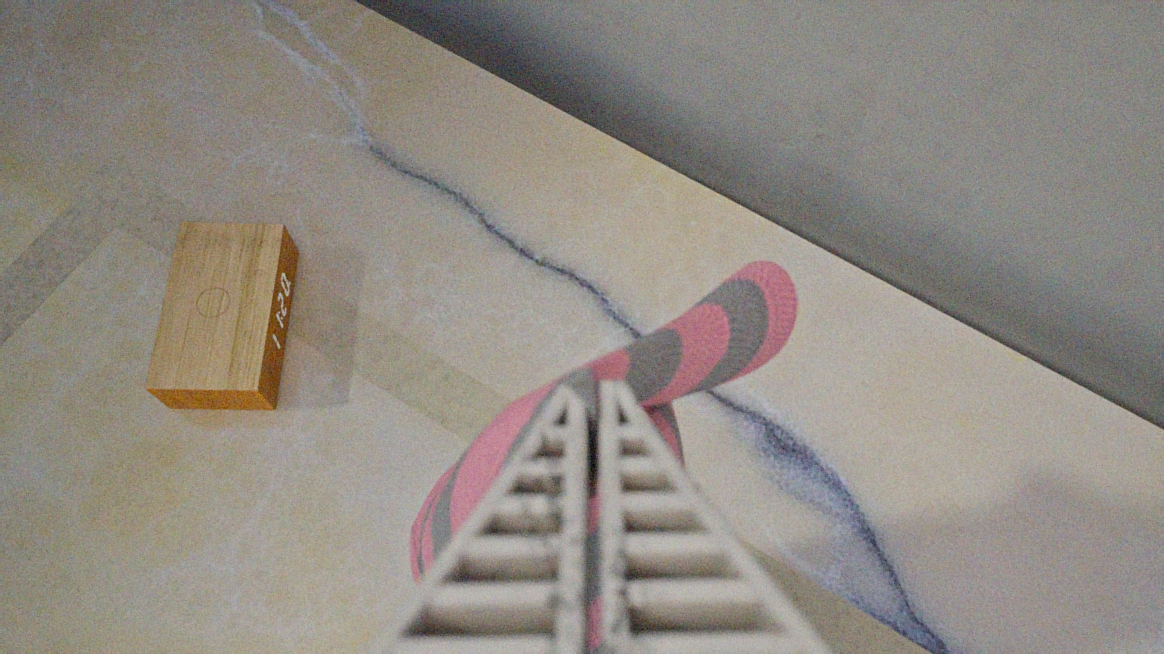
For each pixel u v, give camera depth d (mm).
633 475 123
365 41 728
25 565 554
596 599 199
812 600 563
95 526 565
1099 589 573
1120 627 564
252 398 576
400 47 727
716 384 249
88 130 684
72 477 577
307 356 616
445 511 240
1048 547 582
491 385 613
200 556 560
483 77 718
